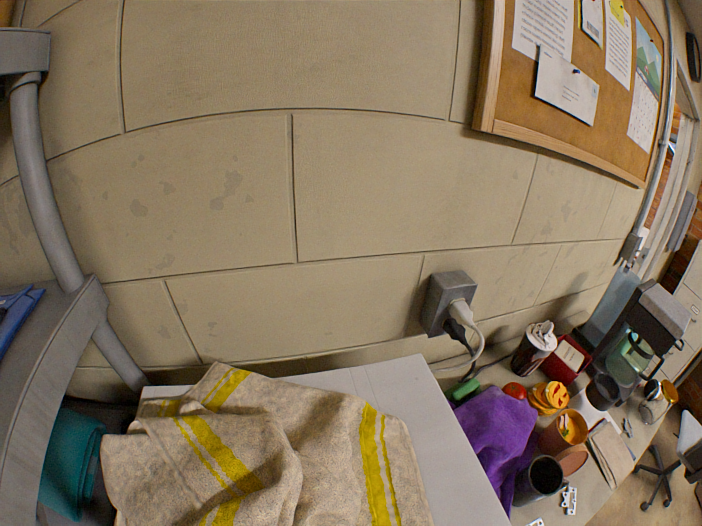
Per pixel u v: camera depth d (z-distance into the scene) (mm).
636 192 512
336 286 410
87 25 107
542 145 327
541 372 576
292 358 481
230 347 427
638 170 438
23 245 204
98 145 200
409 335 531
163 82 194
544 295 616
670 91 293
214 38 185
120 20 127
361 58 238
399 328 509
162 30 158
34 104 109
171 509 137
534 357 516
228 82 219
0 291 192
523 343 544
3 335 125
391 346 536
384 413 303
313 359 497
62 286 218
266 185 297
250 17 183
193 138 241
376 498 215
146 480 160
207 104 225
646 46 210
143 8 131
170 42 170
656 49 209
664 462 662
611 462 311
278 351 461
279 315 414
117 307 322
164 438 198
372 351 529
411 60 249
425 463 252
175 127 227
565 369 506
